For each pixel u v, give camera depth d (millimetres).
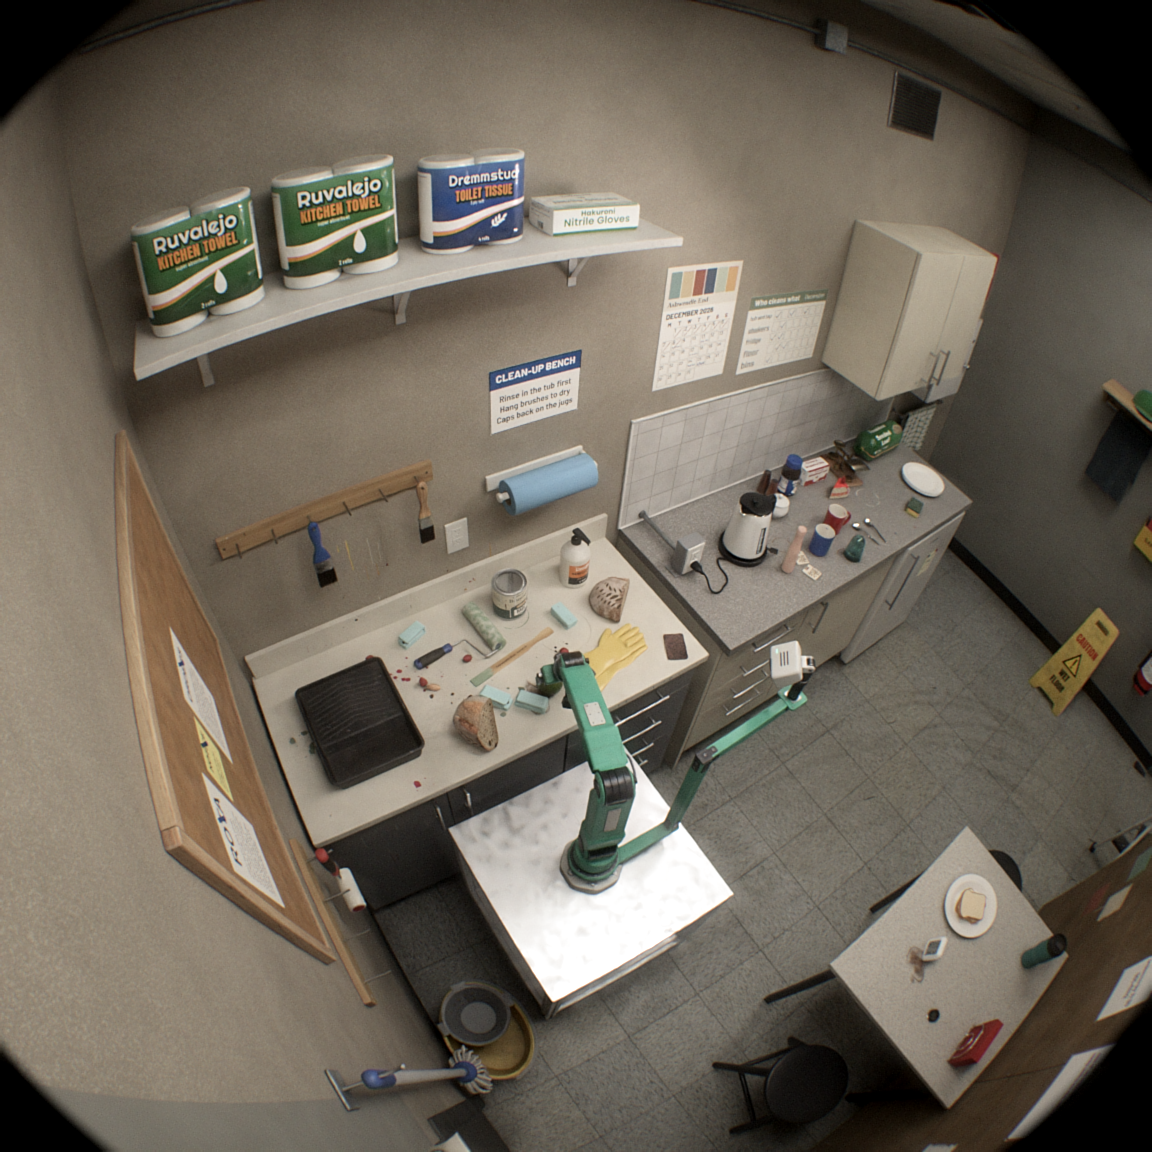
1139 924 1096
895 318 1943
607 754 1336
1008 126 1862
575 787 1904
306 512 1596
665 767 2729
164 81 722
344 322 1326
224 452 1368
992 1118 885
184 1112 242
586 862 1581
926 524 2491
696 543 2154
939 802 2575
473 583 2131
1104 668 2802
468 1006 1890
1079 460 2632
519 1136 1663
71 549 560
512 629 2054
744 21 1158
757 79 1320
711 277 1778
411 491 1767
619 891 1688
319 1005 740
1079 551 2807
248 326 972
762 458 2565
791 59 1299
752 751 2783
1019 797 2554
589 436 1988
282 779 1677
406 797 1663
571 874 1674
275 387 1338
